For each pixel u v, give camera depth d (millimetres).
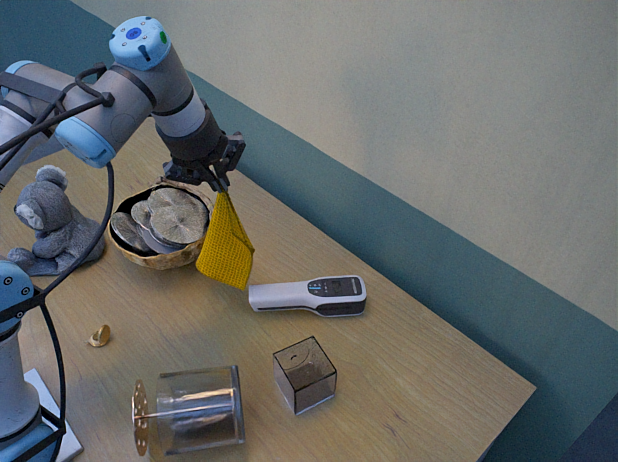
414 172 897
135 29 528
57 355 563
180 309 972
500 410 818
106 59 1773
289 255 1078
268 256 1076
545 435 959
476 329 968
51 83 541
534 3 608
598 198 663
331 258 1072
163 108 585
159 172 1297
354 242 1142
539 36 622
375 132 924
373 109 901
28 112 548
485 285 895
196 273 1041
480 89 720
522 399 832
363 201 1047
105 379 861
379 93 872
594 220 681
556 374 865
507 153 736
